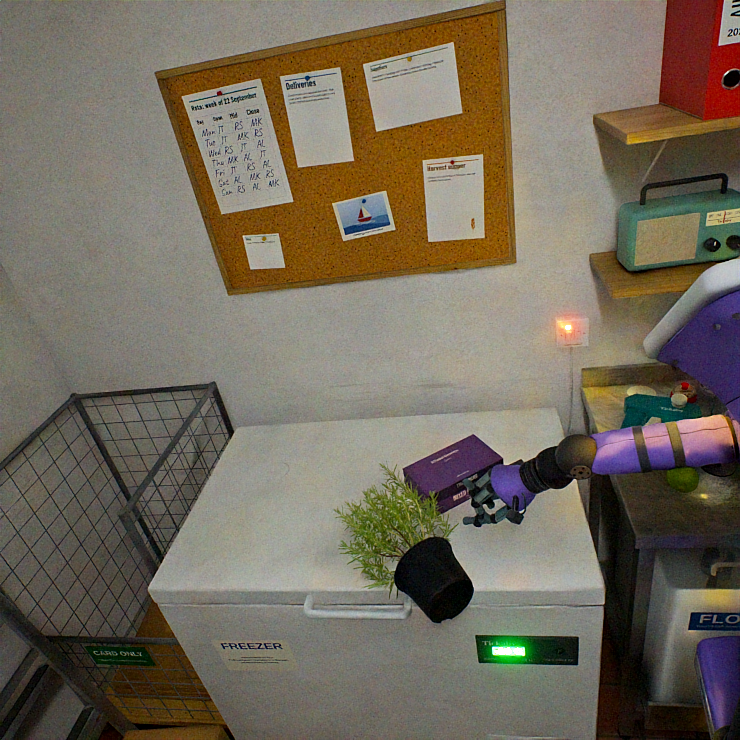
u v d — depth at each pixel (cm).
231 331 168.6
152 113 137.9
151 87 134.7
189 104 134.4
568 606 111.7
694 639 134.8
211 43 128.0
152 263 159.9
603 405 151.8
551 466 92.5
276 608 124.4
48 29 130.8
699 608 128.8
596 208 136.3
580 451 88.6
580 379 162.0
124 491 205.6
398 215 142.2
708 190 130.9
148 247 157.3
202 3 124.0
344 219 144.4
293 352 169.8
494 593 111.6
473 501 100.9
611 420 145.7
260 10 123.3
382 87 127.0
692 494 119.7
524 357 160.5
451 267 147.1
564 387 164.1
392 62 124.1
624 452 85.8
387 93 127.6
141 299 166.7
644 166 129.5
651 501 119.9
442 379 168.0
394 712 141.4
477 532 124.2
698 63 98.8
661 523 114.5
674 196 123.3
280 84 129.6
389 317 159.3
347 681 136.5
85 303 170.0
